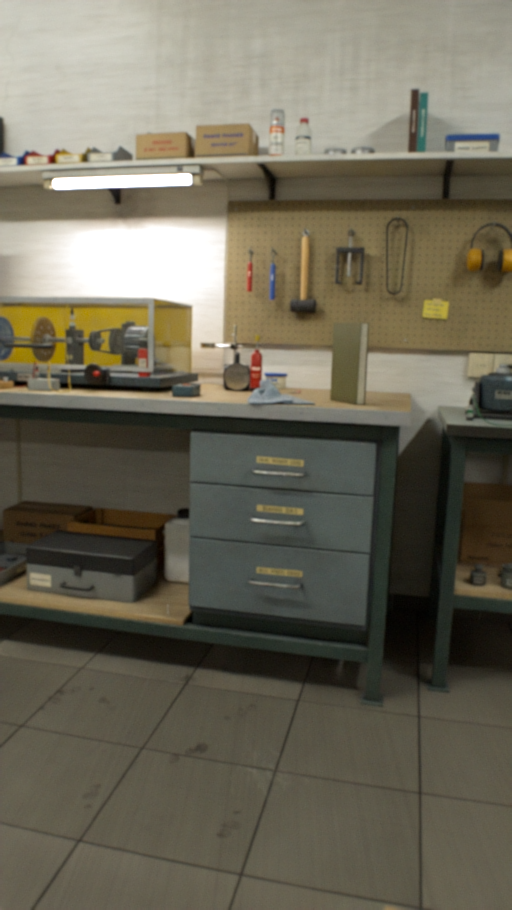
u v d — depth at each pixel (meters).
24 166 2.394
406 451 2.480
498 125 2.244
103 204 2.593
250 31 2.375
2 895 1.174
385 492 1.798
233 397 1.981
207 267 2.540
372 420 1.734
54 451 2.799
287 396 1.945
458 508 1.889
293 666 2.106
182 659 2.129
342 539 1.828
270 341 2.504
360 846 1.335
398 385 2.451
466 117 2.263
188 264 2.555
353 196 2.385
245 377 2.244
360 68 2.313
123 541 2.258
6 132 2.636
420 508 2.500
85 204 2.609
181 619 2.004
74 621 2.076
